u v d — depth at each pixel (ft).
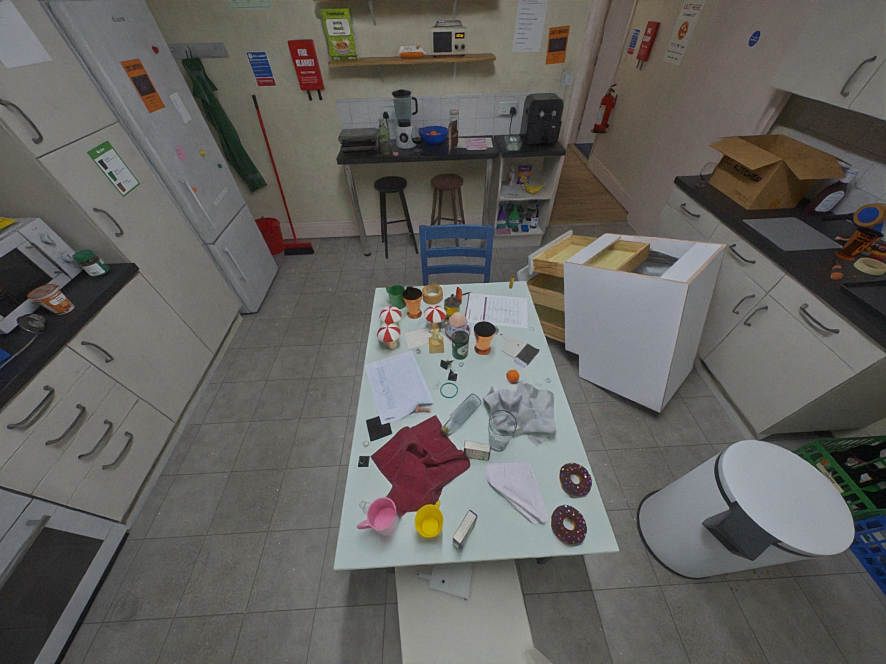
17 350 4.015
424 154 8.262
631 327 5.490
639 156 11.350
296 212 10.633
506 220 10.523
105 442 4.745
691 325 5.342
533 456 3.508
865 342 4.150
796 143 5.959
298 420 6.532
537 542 2.970
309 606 4.565
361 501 3.237
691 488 4.039
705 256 4.962
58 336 4.174
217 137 8.922
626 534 5.078
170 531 5.234
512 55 7.934
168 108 5.962
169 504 5.510
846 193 5.708
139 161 5.529
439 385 4.138
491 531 3.037
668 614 4.430
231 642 4.329
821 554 3.032
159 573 4.857
